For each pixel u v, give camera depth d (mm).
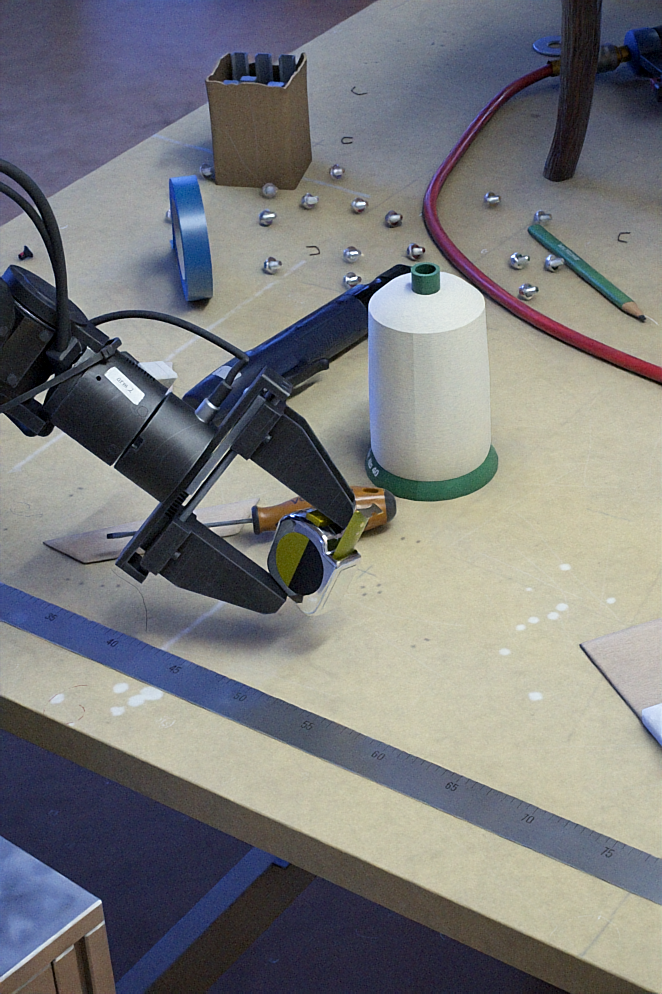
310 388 1589
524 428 1529
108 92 4044
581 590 1371
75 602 1388
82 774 2473
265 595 1308
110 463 1285
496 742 1256
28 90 4071
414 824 1203
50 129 3922
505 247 1752
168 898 2302
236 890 1962
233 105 1824
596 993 1121
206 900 1954
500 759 1243
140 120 3933
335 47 2107
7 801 2442
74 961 1218
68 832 2394
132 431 1267
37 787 2458
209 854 2354
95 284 1737
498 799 1214
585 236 1760
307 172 1884
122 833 2389
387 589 1382
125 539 1440
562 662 1313
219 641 1347
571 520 1434
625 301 1655
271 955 2227
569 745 1250
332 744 1260
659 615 1345
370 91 2017
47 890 1227
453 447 1445
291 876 2024
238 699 1298
